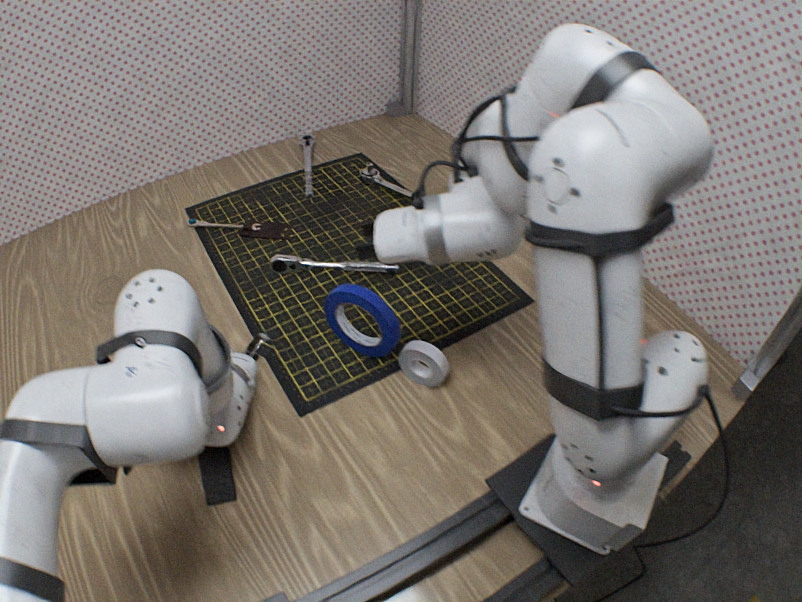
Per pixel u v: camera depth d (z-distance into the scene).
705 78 0.628
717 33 0.566
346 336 0.775
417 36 1.230
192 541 0.564
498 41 1.010
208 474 0.619
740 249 0.694
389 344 0.728
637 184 0.247
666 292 0.882
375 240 0.552
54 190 1.006
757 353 0.682
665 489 0.604
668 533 1.321
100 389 0.324
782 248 0.613
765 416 1.602
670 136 0.264
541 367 0.766
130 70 0.941
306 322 0.826
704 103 0.652
